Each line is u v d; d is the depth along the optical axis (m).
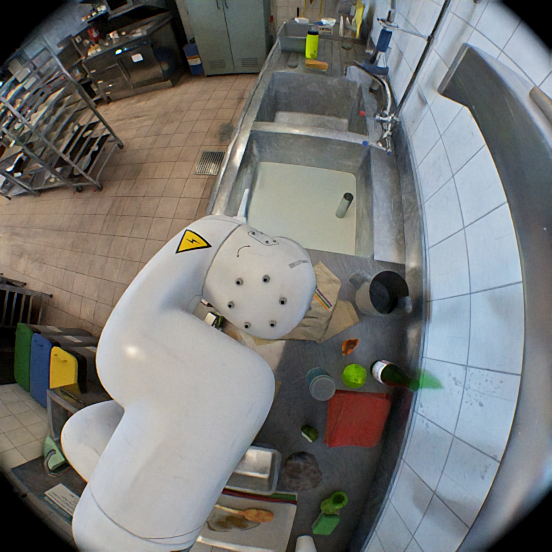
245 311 0.143
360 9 0.838
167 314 0.118
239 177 0.755
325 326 0.581
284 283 0.140
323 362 0.575
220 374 0.104
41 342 0.799
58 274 1.581
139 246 1.627
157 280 0.120
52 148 1.049
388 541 0.263
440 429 0.326
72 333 1.218
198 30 1.509
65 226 1.713
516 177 0.051
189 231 0.147
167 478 0.067
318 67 0.878
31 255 1.646
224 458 0.087
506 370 0.220
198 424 0.087
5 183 1.711
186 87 2.184
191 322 0.125
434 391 0.392
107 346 0.094
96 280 1.561
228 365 0.110
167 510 0.058
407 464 0.378
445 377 0.371
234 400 0.100
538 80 0.115
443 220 0.467
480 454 0.199
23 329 0.812
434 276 0.492
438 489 0.243
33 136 0.944
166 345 0.102
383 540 0.281
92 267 1.591
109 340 0.096
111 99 2.289
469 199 0.365
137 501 0.055
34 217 1.781
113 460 0.067
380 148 0.687
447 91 0.090
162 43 1.603
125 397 0.088
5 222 1.818
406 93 0.502
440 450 0.297
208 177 1.772
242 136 0.770
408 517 0.266
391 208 0.686
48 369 0.767
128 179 1.811
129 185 1.789
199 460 0.079
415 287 0.559
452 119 0.390
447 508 0.192
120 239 1.649
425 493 0.268
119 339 0.095
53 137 1.022
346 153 0.826
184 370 0.098
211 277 0.148
